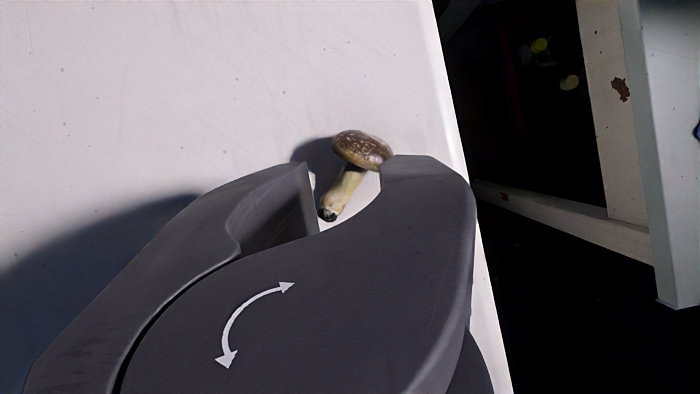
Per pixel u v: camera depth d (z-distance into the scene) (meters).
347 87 0.205
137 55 0.202
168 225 0.082
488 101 1.037
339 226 0.073
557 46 0.816
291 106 0.206
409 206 0.078
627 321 1.134
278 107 0.206
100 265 0.219
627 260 1.106
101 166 0.211
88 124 0.207
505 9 1.002
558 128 1.048
